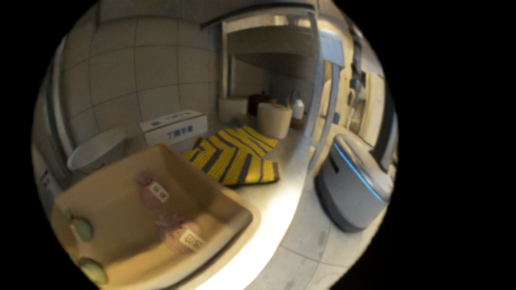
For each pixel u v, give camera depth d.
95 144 0.241
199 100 0.599
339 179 0.218
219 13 0.225
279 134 0.345
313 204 0.314
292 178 0.199
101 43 0.139
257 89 1.015
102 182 0.122
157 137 0.291
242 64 0.730
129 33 0.203
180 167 0.164
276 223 0.124
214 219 0.138
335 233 0.150
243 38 0.437
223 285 0.054
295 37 0.259
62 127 0.116
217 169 0.204
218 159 0.227
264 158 0.266
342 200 0.176
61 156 0.124
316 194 0.352
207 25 0.314
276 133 0.345
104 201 0.125
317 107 0.303
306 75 0.664
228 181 0.190
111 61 0.219
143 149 0.179
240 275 0.066
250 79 0.871
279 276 0.118
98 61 0.175
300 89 0.995
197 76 0.528
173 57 0.396
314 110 0.318
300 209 0.315
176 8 0.166
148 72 0.354
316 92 0.284
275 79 1.176
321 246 0.143
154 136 0.284
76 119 0.186
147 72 0.351
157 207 0.141
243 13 0.200
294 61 0.418
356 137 0.914
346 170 0.190
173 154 0.168
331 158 0.299
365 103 0.634
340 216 0.159
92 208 0.100
